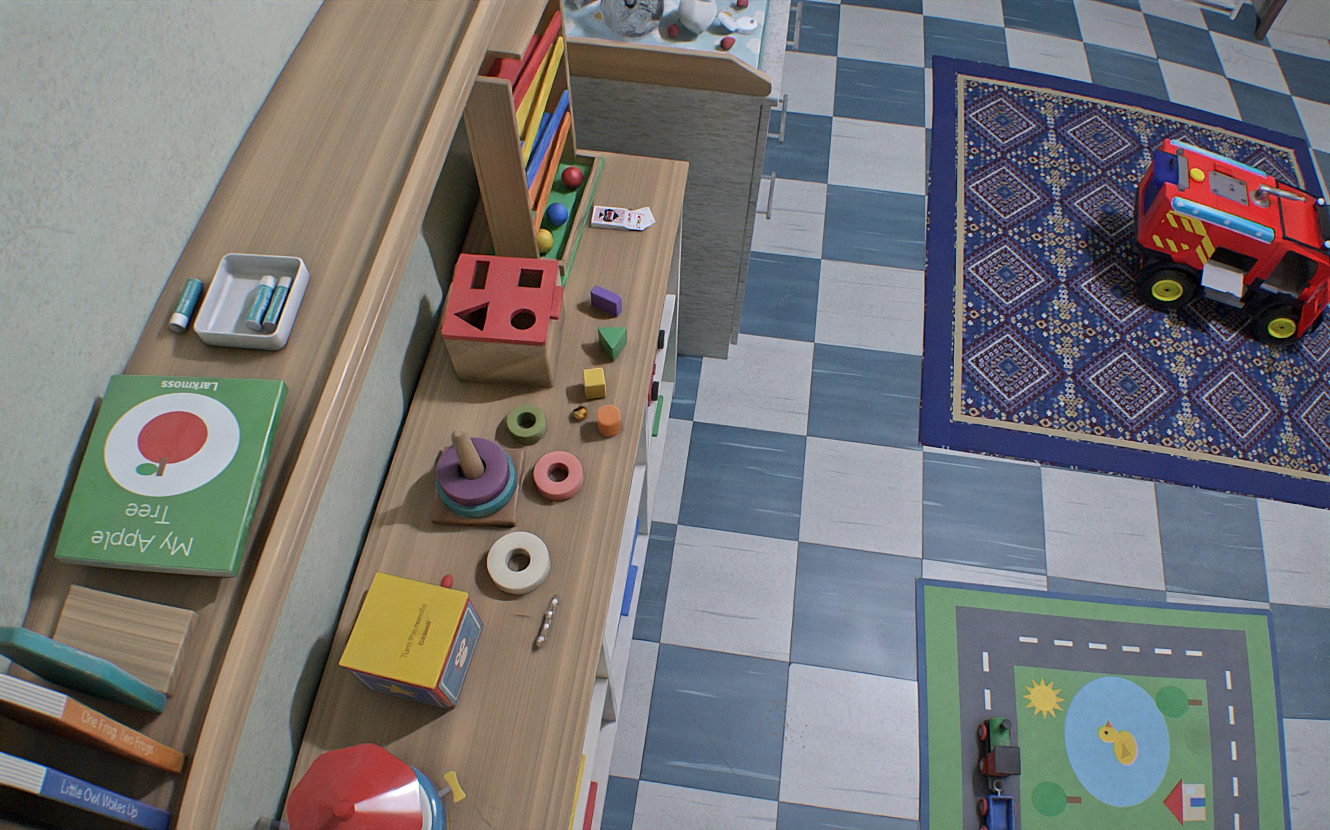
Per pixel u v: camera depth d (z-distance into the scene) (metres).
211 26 0.772
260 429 0.675
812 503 2.232
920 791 1.906
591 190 1.615
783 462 2.286
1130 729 1.970
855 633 2.075
